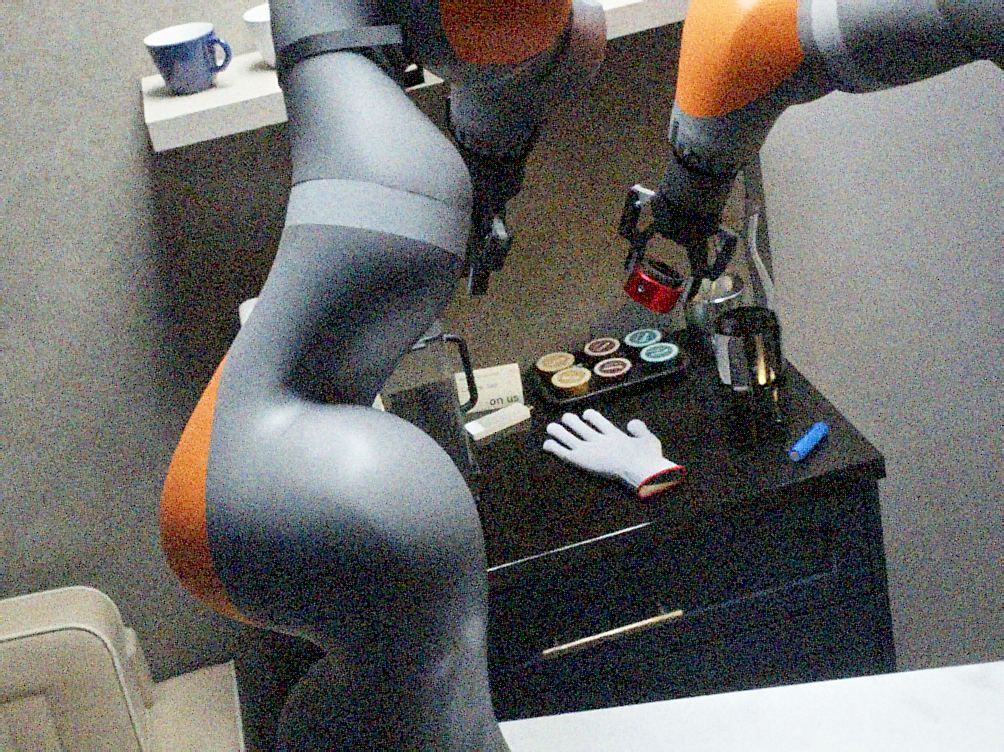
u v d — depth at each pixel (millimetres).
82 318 1974
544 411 2022
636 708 1424
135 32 1848
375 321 1101
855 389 2284
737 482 1783
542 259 2084
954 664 2542
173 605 2172
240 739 2022
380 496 1035
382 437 1067
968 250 2230
